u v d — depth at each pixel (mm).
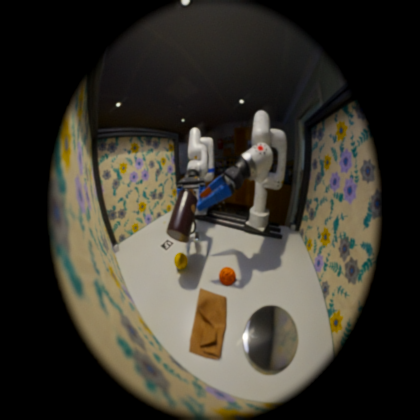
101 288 54
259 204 532
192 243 512
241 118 2335
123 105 830
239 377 73
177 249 468
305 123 329
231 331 177
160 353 82
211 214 767
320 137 241
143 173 587
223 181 352
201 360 114
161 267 362
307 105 642
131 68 353
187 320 203
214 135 3145
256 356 107
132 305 162
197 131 528
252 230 546
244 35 278
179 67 668
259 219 534
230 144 2991
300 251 372
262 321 181
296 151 1330
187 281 321
